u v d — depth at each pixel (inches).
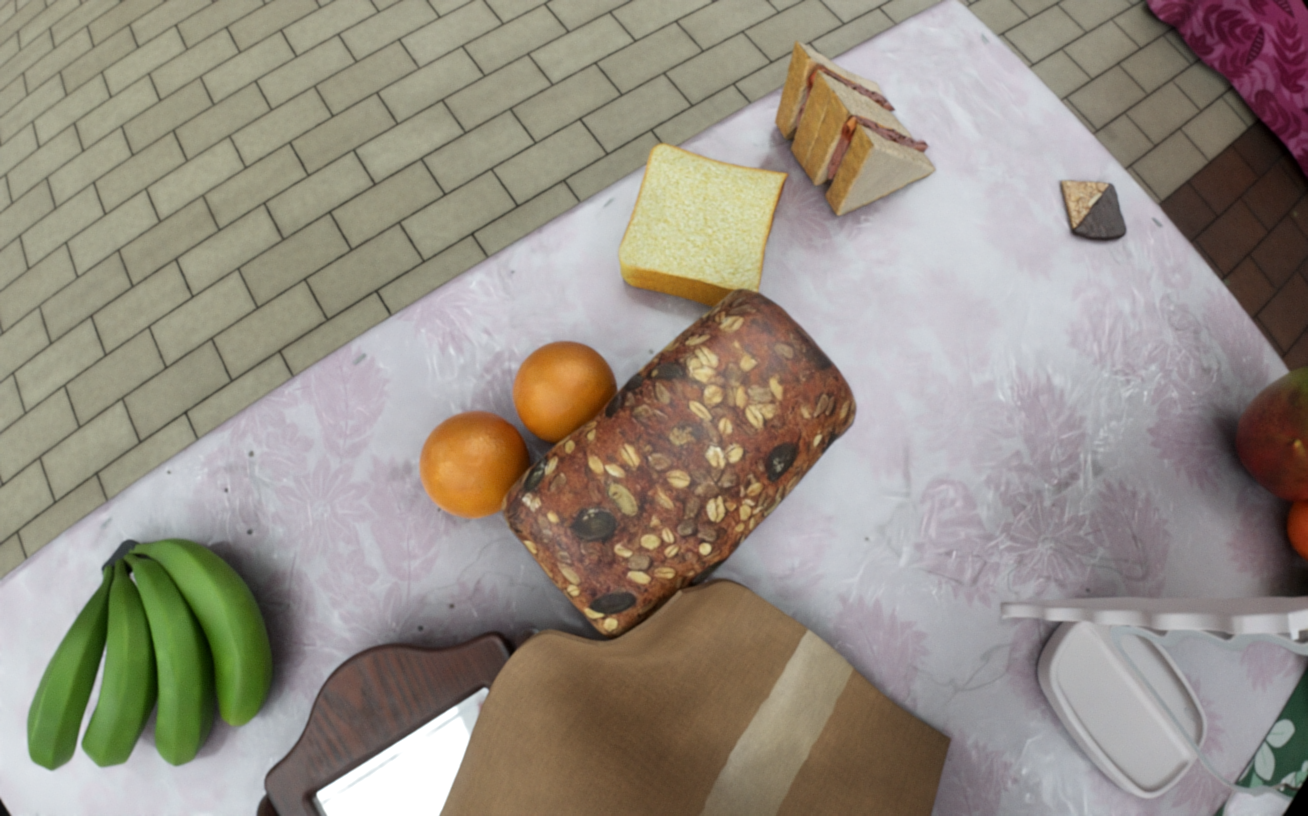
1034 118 24.60
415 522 20.22
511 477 18.10
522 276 22.48
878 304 22.34
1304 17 49.74
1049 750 18.52
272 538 20.01
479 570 19.86
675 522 15.54
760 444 16.08
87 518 20.06
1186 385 21.70
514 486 16.50
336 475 20.58
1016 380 21.67
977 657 19.28
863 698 18.37
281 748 18.34
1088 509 20.52
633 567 15.46
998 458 20.95
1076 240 23.16
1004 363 21.83
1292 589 19.73
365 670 17.47
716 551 15.91
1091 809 18.01
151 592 17.30
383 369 21.53
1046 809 18.05
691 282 21.02
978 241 23.06
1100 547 20.18
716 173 21.79
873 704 18.45
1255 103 61.01
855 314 22.22
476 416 18.39
